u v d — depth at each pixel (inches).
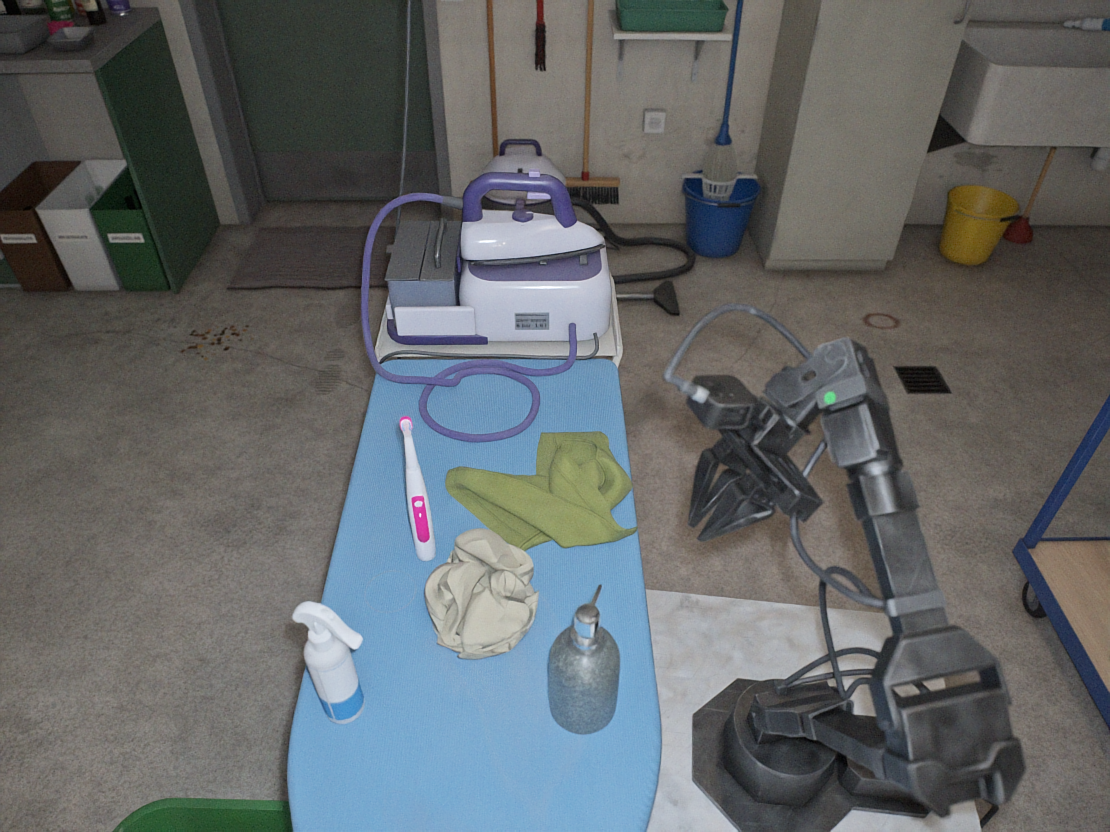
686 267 130.64
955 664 24.57
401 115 138.42
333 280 128.21
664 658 43.49
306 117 138.22
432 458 47.80
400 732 34.99
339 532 43.55
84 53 102.13
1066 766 70.20
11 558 86.07
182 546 87.67
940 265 134.49
